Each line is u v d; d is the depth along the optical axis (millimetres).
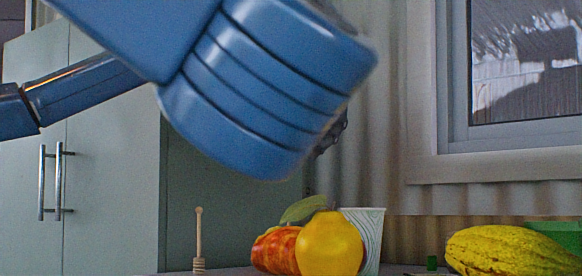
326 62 340
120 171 1252
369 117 1347
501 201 1146
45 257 1451
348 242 770
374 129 1339
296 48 335
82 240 1340
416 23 1276
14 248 1566
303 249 779
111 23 366
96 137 1323
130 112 1239
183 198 1199
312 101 354
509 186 1127
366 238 977
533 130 1141
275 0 330
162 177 1167
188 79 366
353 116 1391
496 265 740
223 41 346
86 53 1371
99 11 365
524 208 1116
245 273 1018
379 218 986
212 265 1247
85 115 1360
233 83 346
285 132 361
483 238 768
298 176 1456
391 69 1332
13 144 1603
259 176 376
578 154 1044
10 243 1584
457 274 1025
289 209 808
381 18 1353
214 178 1261
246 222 1323
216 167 1266
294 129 362
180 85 364
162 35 360
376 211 981
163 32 360
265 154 366
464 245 787
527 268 715
